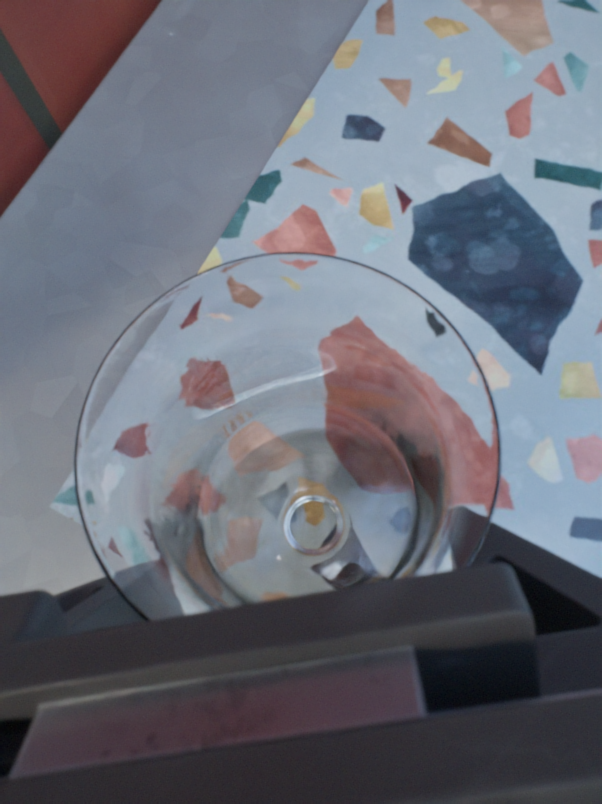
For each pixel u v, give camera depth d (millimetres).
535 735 53
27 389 239
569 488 213
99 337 244
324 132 265
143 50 287
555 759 51
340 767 54
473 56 272
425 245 245
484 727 55
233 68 281
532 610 107
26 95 267
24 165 281
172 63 284
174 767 58
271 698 65
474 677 68
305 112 268
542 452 218
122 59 286
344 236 249
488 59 271
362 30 280
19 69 259
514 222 246
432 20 279
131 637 73
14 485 228
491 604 66
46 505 225
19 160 277
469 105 264
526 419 222
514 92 265
